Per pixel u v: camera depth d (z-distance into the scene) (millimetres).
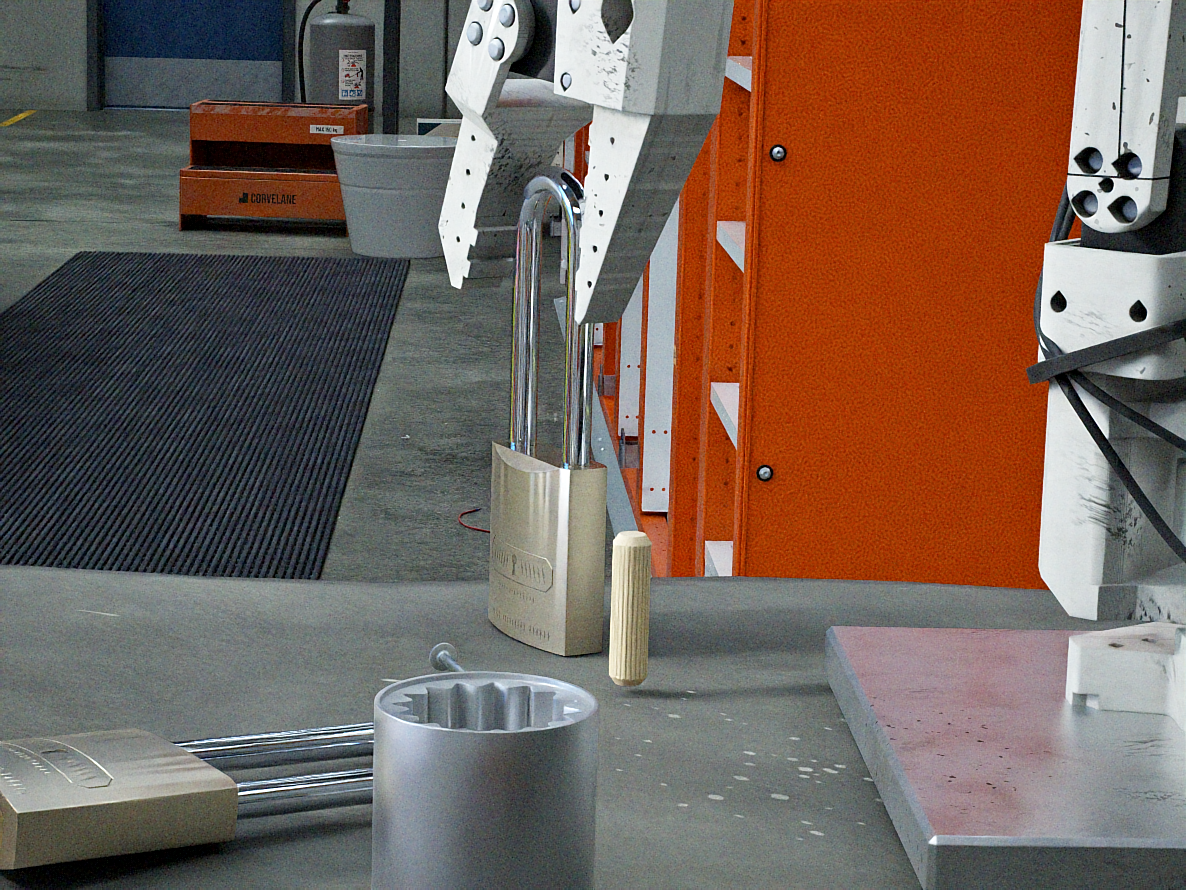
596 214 759
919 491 2787
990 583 2808
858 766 688
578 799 553
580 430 778
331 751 661
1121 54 644
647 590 741
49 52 12900
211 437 5178
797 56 2703
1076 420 666
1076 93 652
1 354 6010
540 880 549
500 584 808
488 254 806
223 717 706
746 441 2768
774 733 715
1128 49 643
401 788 549
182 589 845
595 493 779
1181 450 686
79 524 4421
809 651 791
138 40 13020
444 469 4982
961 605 846
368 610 832
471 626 817
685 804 658
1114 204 652
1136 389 663
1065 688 702
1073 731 664
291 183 8368
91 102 12939
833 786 673
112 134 11725
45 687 726
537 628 791
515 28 758
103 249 7922
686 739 708
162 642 779
